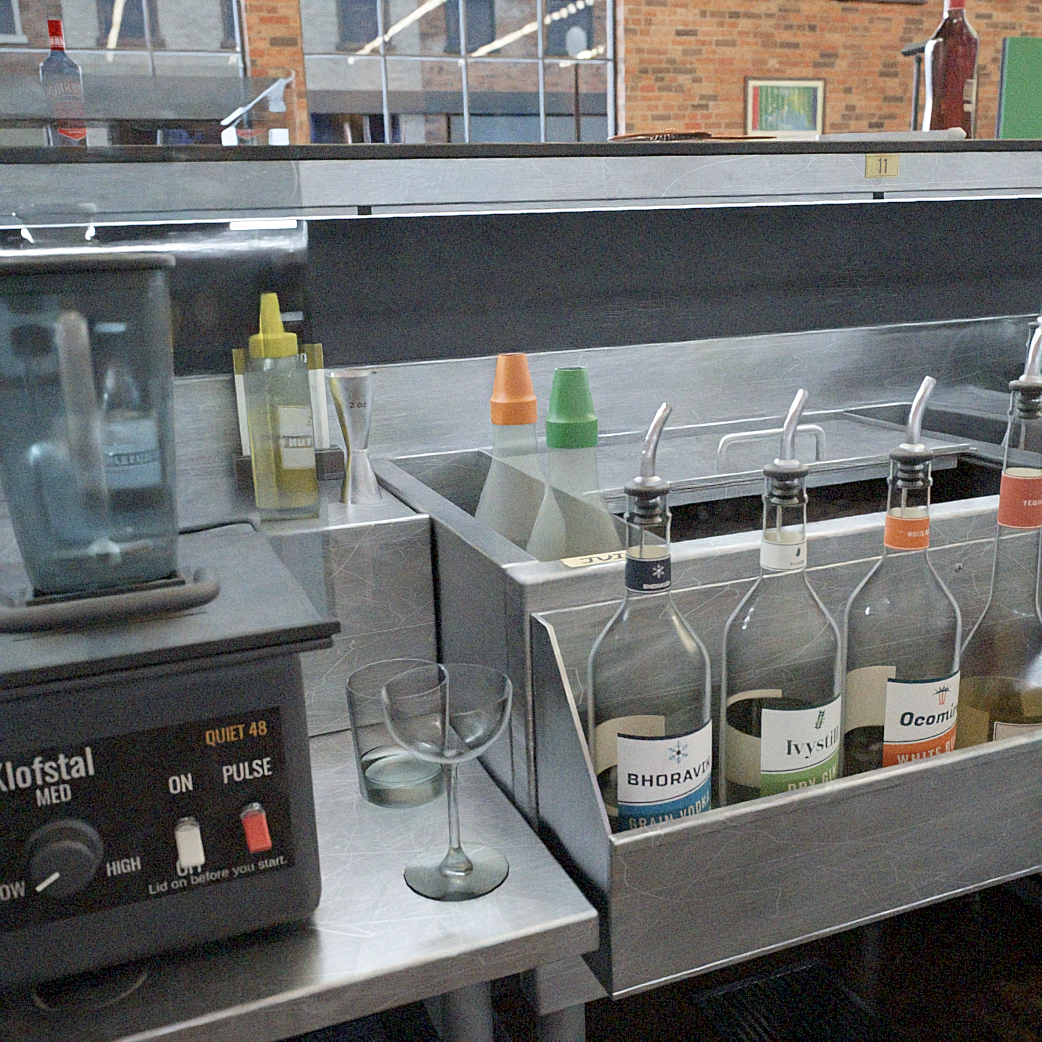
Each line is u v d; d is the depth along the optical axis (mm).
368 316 1220
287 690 642
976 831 810
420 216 1216
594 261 1302
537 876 741
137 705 611
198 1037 619
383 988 656
